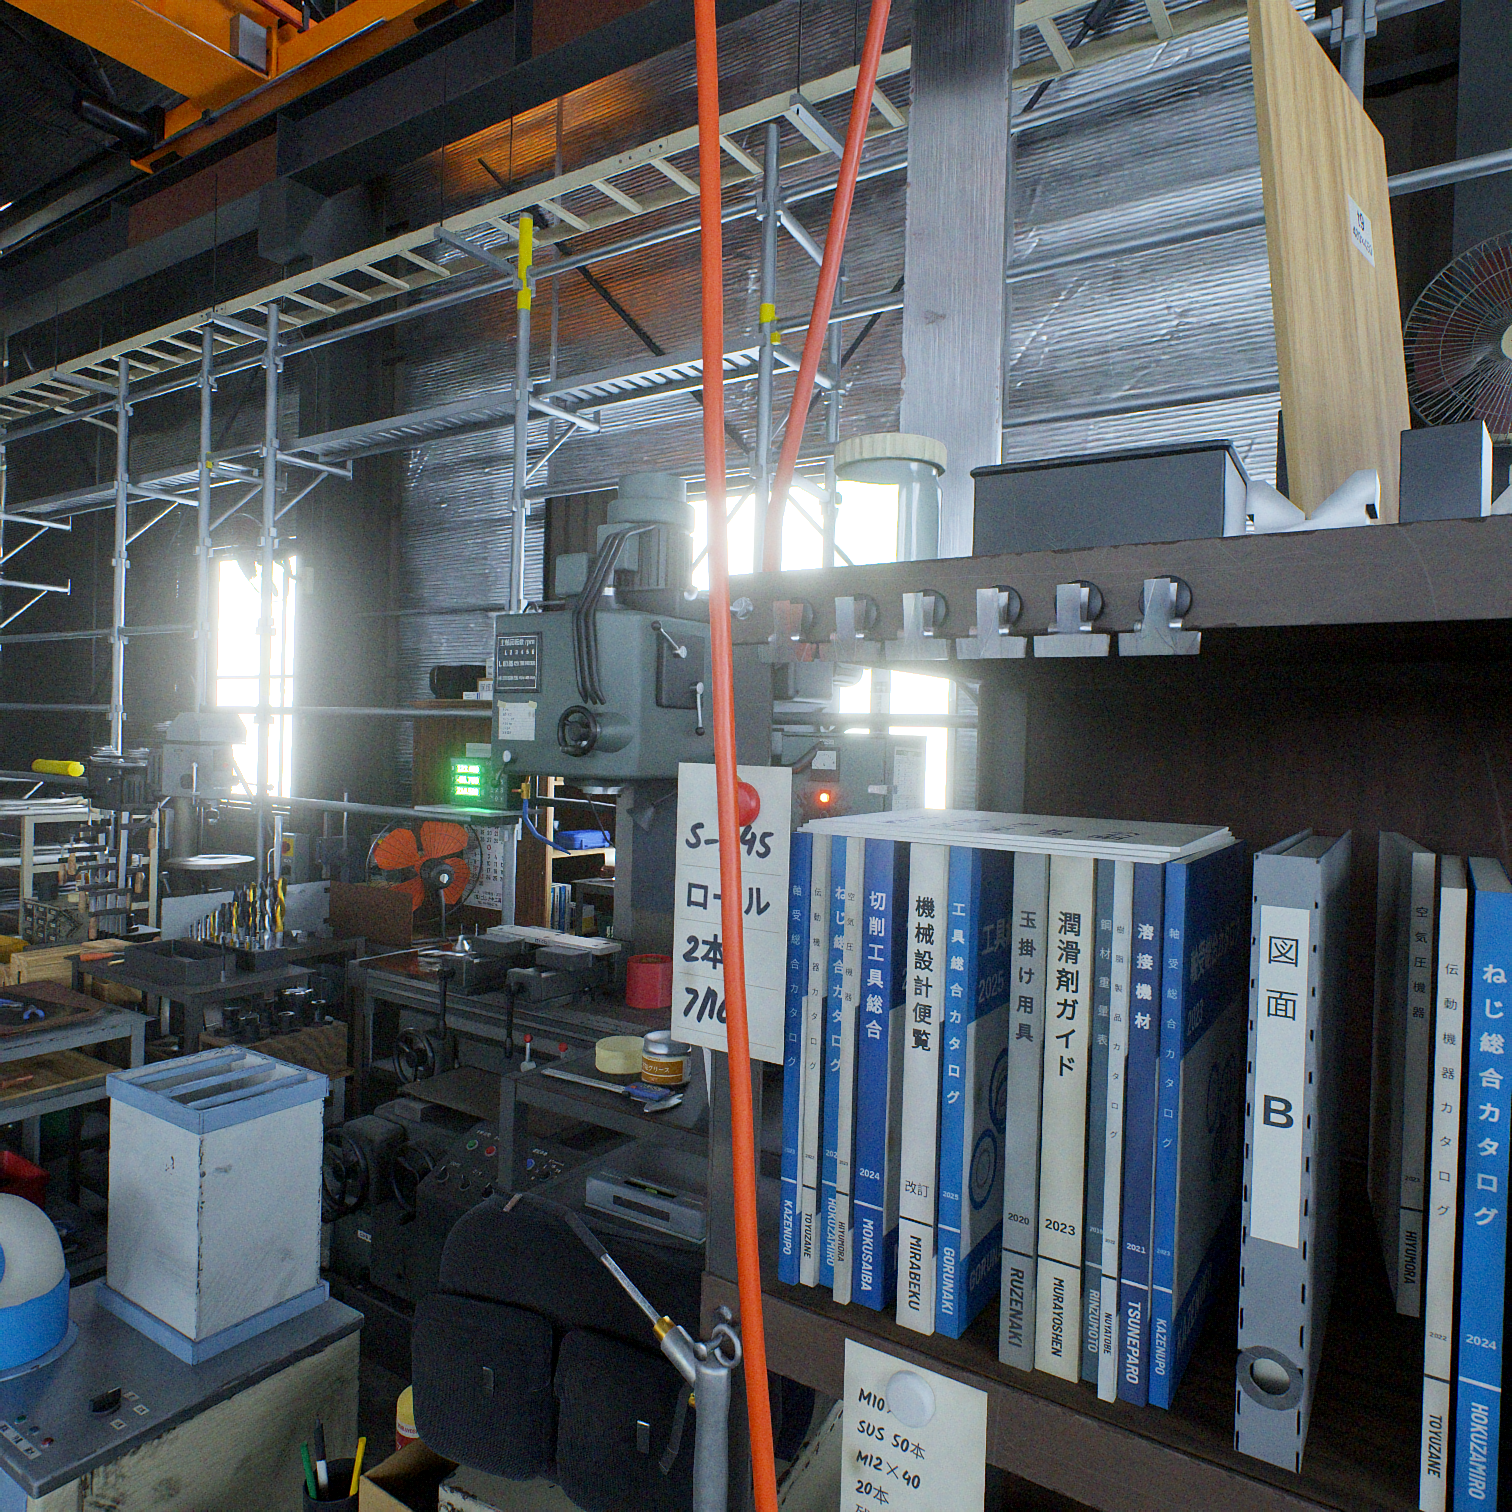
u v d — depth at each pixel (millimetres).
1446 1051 509
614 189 4352
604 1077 1550
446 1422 943
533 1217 990
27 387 7133
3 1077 3237
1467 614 481
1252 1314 549
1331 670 969
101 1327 1550
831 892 707
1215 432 3709
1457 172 2391
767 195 3430
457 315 5929
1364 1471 540
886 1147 679
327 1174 4316
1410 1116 692
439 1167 2664
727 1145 713
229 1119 1501
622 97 5257
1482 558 478
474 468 5841
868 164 3227
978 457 859
